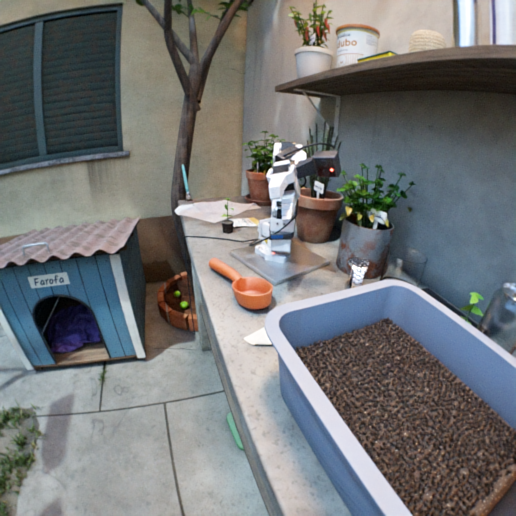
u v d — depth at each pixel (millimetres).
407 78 435
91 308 1121
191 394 1211
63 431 906
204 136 1768
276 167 436
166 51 1410
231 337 427
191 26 1110
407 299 358
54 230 1432
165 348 1477
